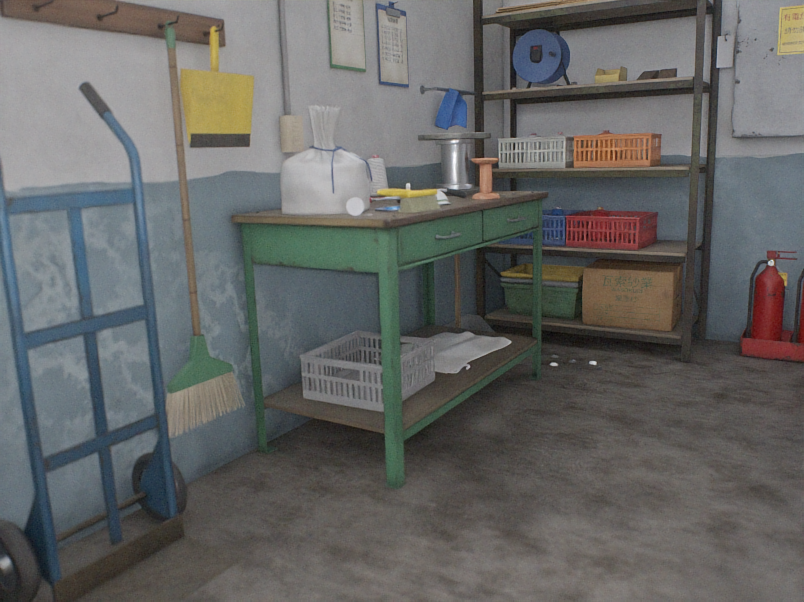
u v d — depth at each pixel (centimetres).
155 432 201.1
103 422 160.7
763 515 182.5
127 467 193.7
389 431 202.8
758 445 225.2
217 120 203.3
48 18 161.9
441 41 322.6
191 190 205.4
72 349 176.6
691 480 203.5
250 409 234.1
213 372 208.8
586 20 347.9
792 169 317.2
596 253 327.8
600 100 357.9
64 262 172.9
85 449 156.4
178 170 193.7
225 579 162.9
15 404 164.8
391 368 198.1
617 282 329.9
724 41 322.0
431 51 315.7
